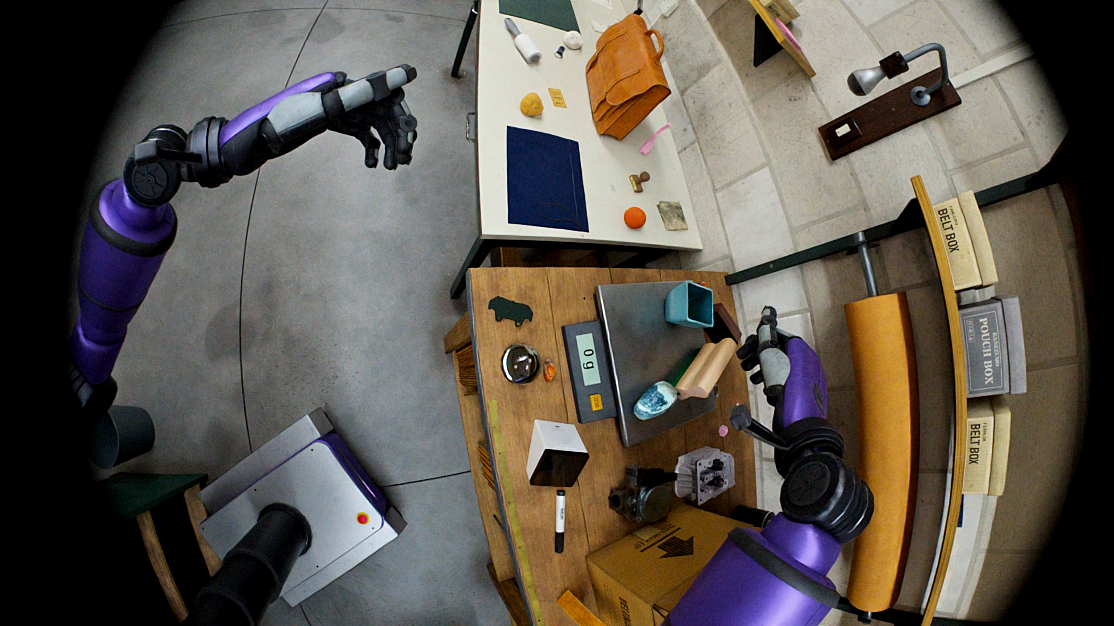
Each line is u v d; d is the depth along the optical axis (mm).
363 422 1113
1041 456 223
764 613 184
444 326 1361
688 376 677
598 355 648
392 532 938
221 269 866
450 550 1164
